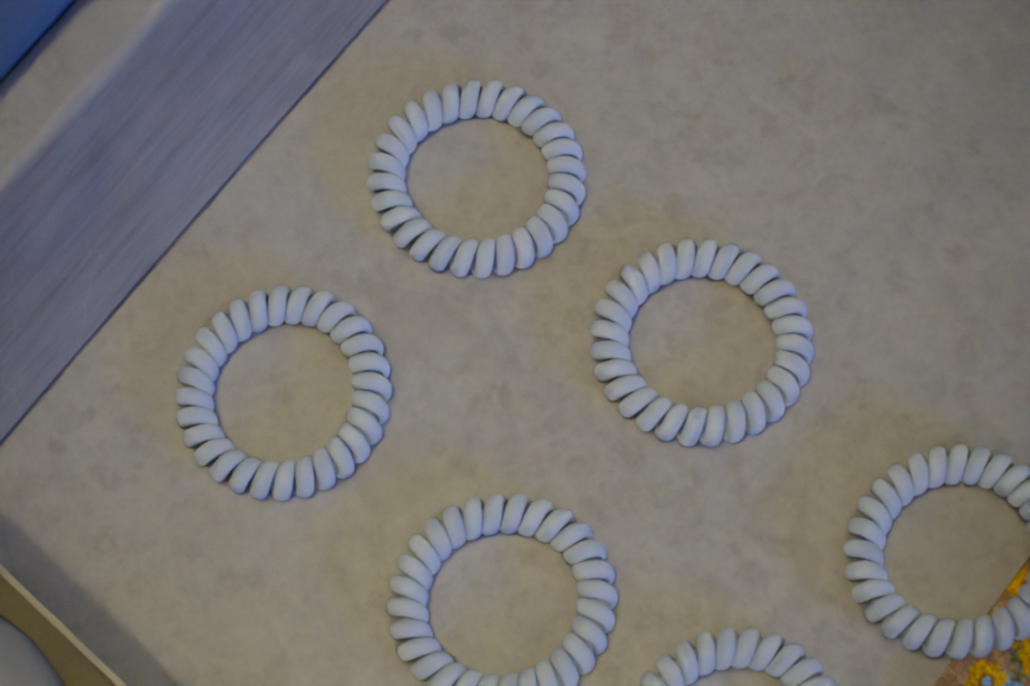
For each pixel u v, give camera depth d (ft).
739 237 1.898
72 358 1.879
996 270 1.884
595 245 1.899
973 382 1.854
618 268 1.892
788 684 1.758
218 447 1.820
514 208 1.911
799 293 1.882
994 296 1.877
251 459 1.819
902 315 1.873
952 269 1.885
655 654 1.790
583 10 1.967
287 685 1.789
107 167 1.696
